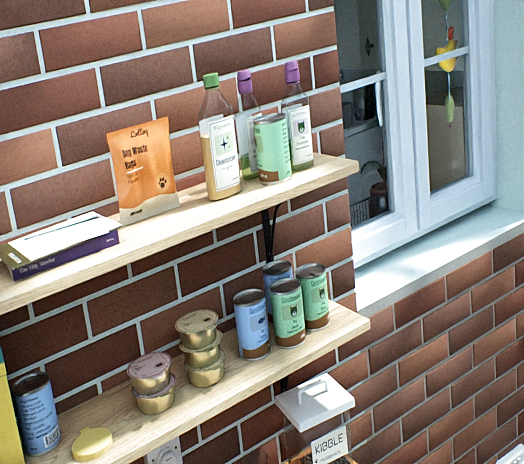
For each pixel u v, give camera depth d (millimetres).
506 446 2334
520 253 2213
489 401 2235
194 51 1468
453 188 2227
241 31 1529
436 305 2021
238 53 1527
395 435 2002
